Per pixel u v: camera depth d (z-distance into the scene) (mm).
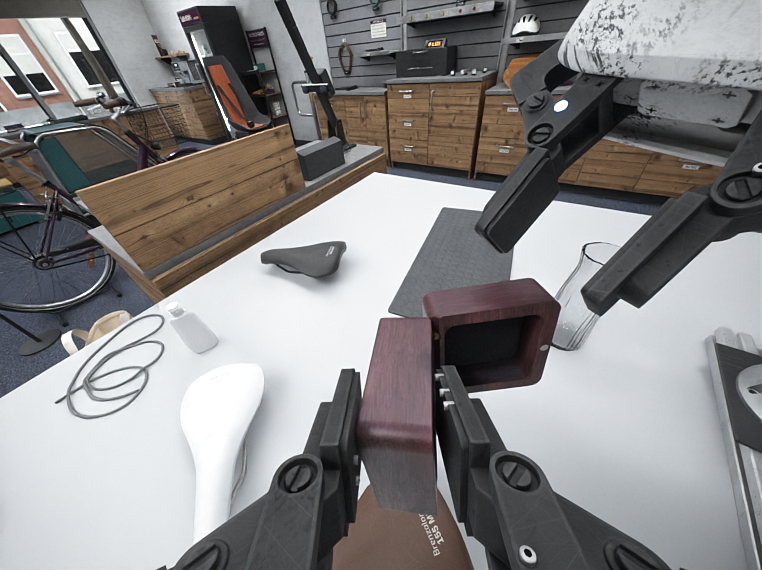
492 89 2397
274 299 716
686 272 654
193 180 845
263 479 414
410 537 303
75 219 1785
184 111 5092
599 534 55
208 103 4992
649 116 114
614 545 53
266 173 1035
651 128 118
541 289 128
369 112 3180
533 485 62
